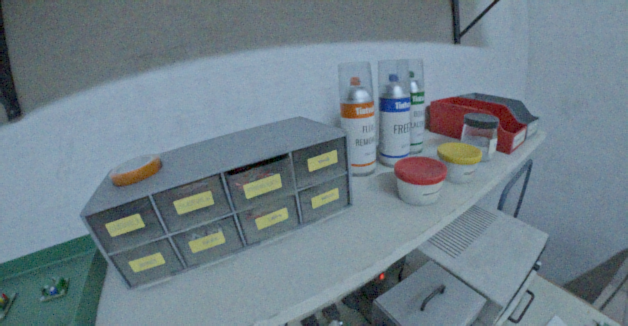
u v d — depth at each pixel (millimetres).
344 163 288
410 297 419
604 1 414
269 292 198
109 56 232
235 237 268
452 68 552
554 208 892
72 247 233
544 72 789
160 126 296
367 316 573
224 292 200
